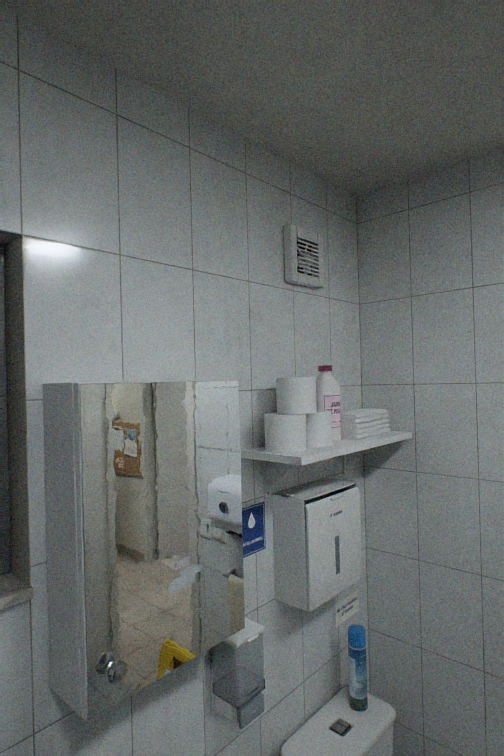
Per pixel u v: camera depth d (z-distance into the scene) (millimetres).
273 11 847
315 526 1264
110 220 969
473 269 1448
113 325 968
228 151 1232
